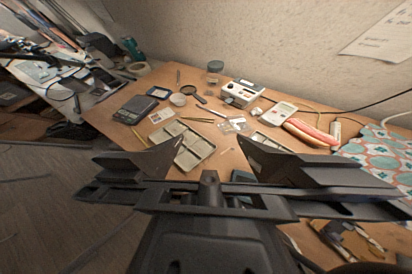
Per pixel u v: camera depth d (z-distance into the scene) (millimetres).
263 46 251
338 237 158
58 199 869
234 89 267
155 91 360
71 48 598
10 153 1112
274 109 268
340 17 165
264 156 71
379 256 147
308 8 172
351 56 196
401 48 163
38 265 689
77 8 480
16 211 848
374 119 273
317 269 63
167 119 303
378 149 200
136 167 58
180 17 287
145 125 298
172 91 358
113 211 804
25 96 921
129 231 740
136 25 393
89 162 1005
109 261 676
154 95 331
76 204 843
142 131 289
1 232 788
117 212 799
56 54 593
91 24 541
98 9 417
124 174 57
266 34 229
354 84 230
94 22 512
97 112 335
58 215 815
